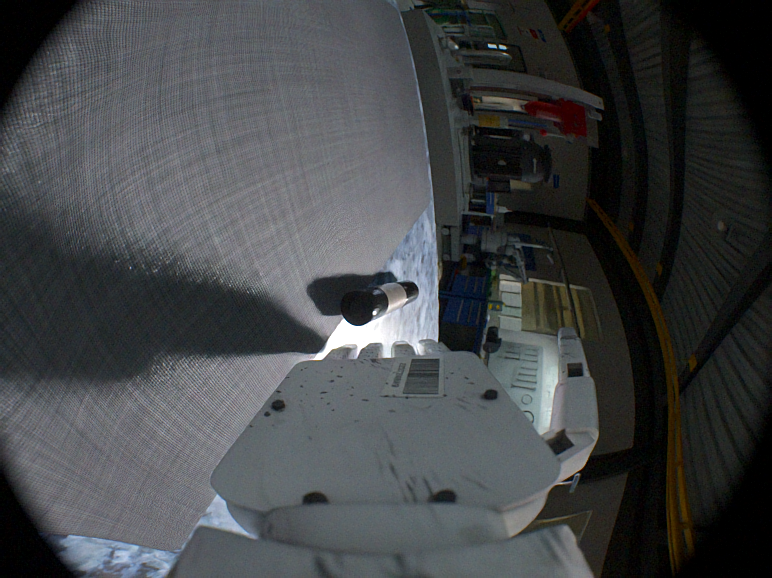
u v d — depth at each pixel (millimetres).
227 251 106
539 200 6350
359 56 161
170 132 61
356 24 138
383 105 218
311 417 67
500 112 5241
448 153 743
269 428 60
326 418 67
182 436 81
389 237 274
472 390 75
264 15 61
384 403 74
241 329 119
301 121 130
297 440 56
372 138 210
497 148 866
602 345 3068
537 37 2626
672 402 662
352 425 63
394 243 289
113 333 53
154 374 72
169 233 76
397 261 310
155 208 67
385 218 259
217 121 81
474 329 3258
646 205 2820
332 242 183
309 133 139
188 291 89
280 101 110
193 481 78
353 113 176
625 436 1611
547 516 1387
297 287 156
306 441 56
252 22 59
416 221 359
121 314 58
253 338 127
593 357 2979
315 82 128
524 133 1096
